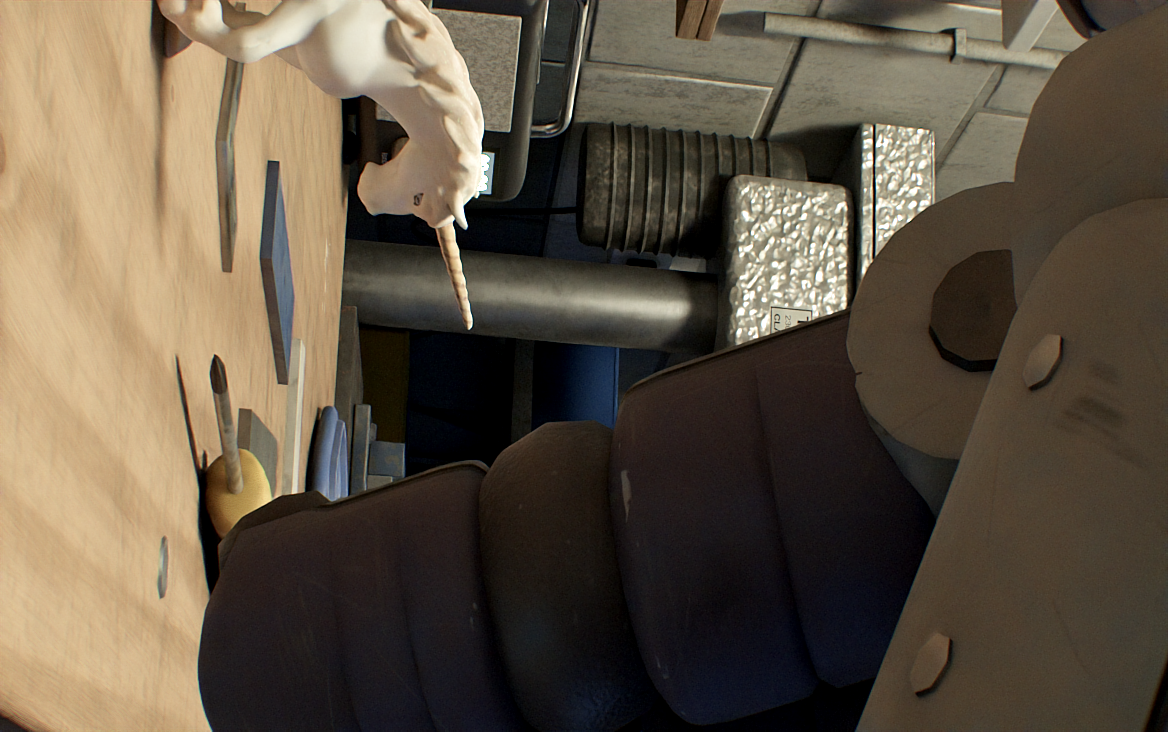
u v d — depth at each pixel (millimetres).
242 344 831
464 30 1363
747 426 106
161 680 622
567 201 2370
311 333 1273
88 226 453
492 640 110
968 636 70
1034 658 67
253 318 874
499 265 2058
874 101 2039
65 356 433
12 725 416
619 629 108
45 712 427
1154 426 69
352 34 535
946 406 101
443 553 110
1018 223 86
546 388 2598
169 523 625
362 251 2046
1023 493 71
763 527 104
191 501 681
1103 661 66
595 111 2113
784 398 106
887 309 107
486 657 109
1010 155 2146
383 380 2586
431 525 111
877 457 103
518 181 1542
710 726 121
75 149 431
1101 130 81
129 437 533
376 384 2584
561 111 1524
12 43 360
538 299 2052
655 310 2063
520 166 1524
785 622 105
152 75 537
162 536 610
